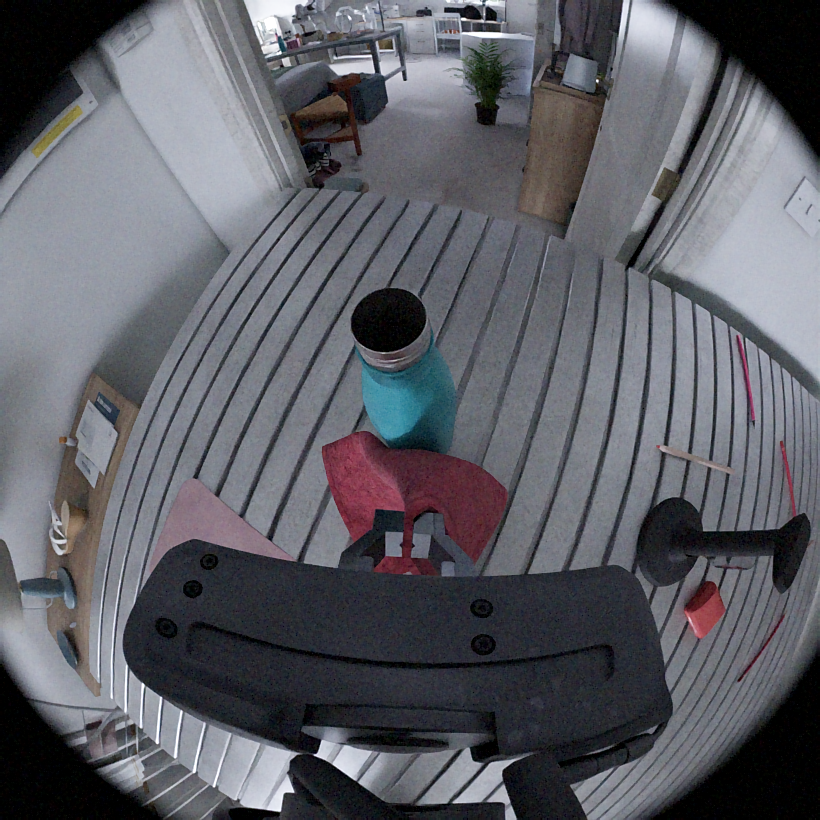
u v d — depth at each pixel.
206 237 0.905
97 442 0.560
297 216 0.547
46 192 0.287
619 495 0.344
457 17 2.301
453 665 0.082
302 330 0.454
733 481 0.318
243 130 0.470
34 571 0.427
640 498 0.338
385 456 0.261
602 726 0.052
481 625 0.094
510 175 1.762
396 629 0.093
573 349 0.406
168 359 0.474
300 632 0.087
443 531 0.148
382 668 0.081
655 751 0.185
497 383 0.403
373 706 0.058
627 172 0.545
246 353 0.454
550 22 0.943
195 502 0.392
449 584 0.111
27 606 0.352
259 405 0.427
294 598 0.099
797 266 0.223
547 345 0.411
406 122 2.112
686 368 0.379
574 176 1.254
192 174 0.645
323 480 0.388
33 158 0.174
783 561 0.103
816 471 0.270
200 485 0.399
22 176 0.173
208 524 0.381
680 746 0.171
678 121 0.246
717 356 0.377
